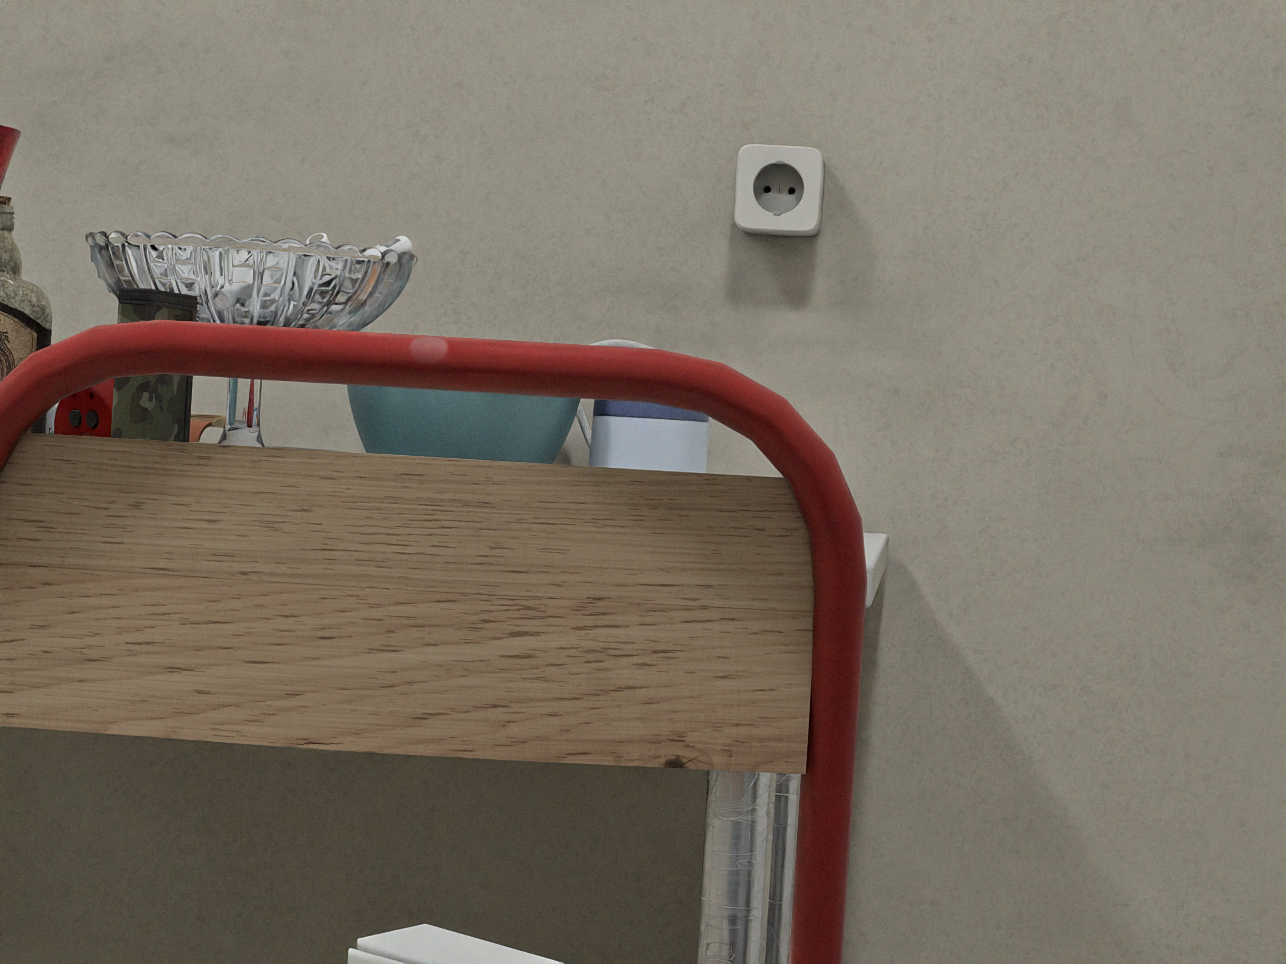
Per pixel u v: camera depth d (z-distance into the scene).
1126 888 2.479
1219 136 2.467
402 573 1.286
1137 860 2.478
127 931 2.550
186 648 1.295
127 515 1.298
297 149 2.530
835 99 2.492
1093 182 2.475
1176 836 2.475
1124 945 2.480
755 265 2.499
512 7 2.514
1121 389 2.475
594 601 1.291
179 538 1.295
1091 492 2.478
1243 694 2.470
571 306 2.513
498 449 2.319
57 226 2.548
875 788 2.495
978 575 2.487
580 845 2.517
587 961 2.517
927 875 2.493
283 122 2.531
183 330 1.286
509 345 1.285
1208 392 2.469
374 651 1.287
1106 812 2.480
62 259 2.548
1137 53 2.471
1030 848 2.485
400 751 1.287
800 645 1.301
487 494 1.286
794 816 2.404
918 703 2.492
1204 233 2.468
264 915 2.540
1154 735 2.476
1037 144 2.479
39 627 1.304
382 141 2.524
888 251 2.490
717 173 2.501
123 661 1.299
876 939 2.497
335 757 2.533
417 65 2.521
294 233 2.531
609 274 2.510
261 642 1.290
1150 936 2.478
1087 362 2.477
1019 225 2.481
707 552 1.296
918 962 2.494
